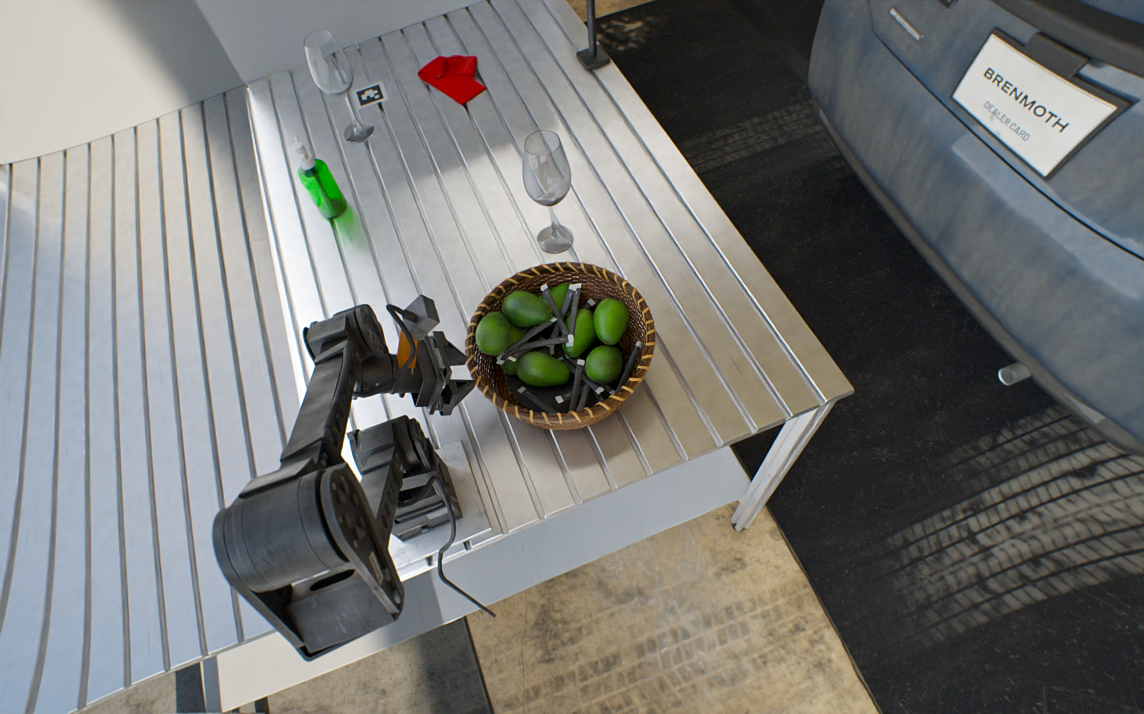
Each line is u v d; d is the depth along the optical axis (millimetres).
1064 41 1241
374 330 821
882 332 1977
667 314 1065
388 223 1239
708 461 1605
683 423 967
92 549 974
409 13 1529
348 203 1277
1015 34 1340
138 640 897
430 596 1521
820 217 2220
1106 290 1317
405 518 862
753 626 1618
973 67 1426
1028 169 1388
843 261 2120
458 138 1334
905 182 1736
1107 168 1264
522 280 1031
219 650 882
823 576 1653
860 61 1754
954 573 1615
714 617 1639
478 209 1231
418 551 908
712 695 1552
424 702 1618
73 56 1341
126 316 1201
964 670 1507
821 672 1547
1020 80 1342
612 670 1606
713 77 2634
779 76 2595
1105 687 1480
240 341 1139
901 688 1504
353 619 465
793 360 1009
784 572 1673
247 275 1214
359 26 1510
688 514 1546
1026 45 1293
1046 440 1752
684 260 1130
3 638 924
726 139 2452
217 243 1267
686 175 1211
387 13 1509
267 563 402
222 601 913
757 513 1596
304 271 1203
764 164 2368
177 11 1334
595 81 1373
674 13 2876
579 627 1664
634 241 1151
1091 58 1248
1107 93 1230
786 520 1734
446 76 1430
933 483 1734
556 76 1395
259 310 1179
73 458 1060
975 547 1639
